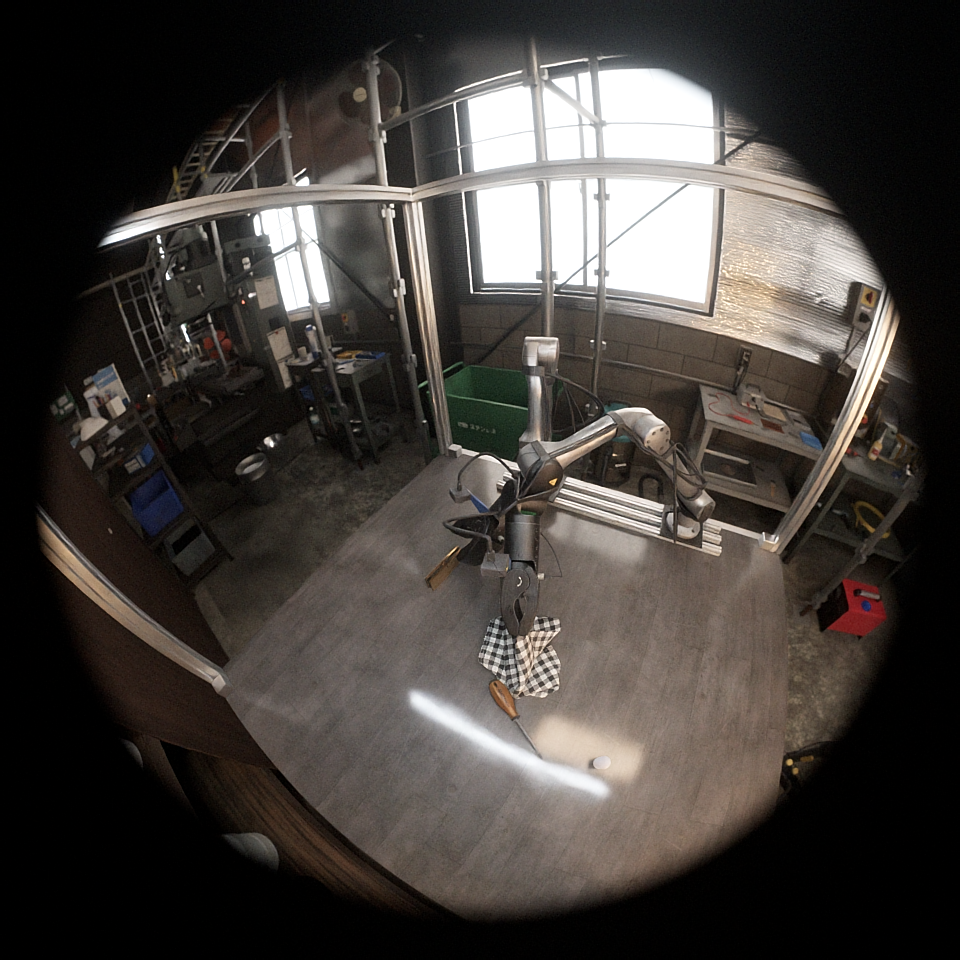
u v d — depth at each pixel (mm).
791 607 1274
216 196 286
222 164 2428
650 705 476
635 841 272
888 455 999
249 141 1616
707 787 313
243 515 2346
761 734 353
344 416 2366
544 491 537
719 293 1464
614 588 708
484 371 2473
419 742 467
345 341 3444
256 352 2728
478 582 762
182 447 2217
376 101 780
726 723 400
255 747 667
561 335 2245
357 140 1771
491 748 455
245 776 546
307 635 650
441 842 310
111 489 1163
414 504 1003
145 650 550
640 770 378
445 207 1961
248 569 1879
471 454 1202
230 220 3110
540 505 565
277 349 2707
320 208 2422
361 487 2533
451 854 292
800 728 753
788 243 1008
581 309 2043
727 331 1572
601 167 426
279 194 384
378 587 763
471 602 719
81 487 727
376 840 305
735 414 1474
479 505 708
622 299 1884
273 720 472
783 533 646
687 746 390
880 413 1042
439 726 493
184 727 438
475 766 428
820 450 1151
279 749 423
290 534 2147
